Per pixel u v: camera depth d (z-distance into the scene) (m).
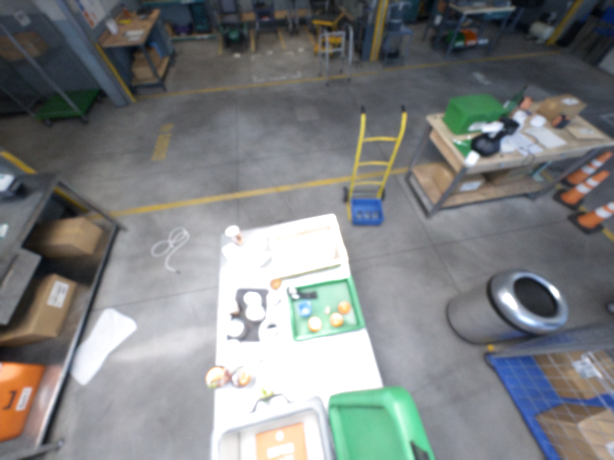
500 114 2.019
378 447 0.633
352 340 1.210
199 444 1.617
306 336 1.143
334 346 1.195
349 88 4.380
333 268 1.419
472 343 1.958
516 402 1.596
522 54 5.182
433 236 2.548
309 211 2.753
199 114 3.923
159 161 3.267
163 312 2.116
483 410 1.710
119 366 1.882
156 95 4.285
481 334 1.754
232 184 3.008
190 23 5.698
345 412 0.786
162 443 1.621
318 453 0.946
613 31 4.728
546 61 4.976
